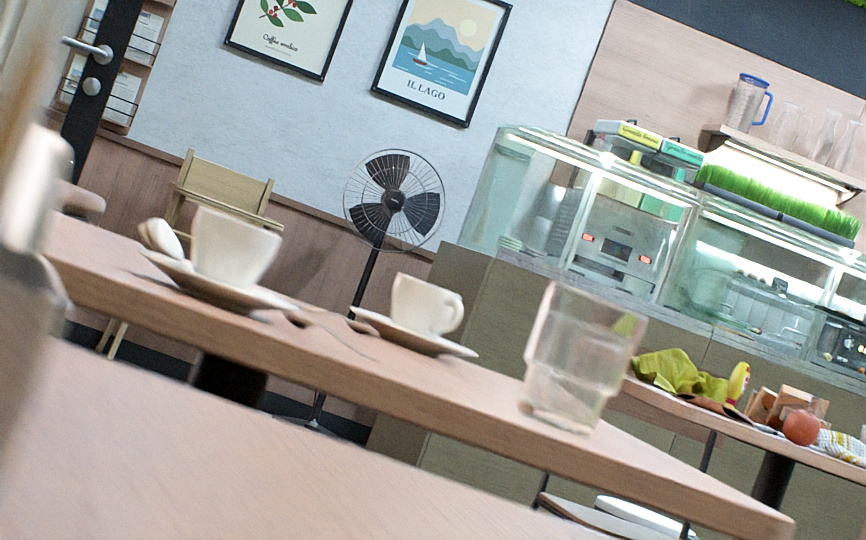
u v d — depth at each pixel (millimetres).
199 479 652
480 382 1886
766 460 4207
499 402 1684
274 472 736
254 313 1648
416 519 753
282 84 9436
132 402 783
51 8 443
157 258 1556
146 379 880
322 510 686
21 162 509
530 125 9666
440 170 9604
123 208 9340
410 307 2014
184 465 670
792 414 3926
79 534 491
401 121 9552
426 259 9618
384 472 867
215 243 1572
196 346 1448
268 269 9485
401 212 9585
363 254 9561
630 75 9716
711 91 9796
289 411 9550
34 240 607
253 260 1578
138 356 9400
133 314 1436
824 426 4231
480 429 1493
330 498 723
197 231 1583
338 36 9446
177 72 9343
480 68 9592
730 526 1538
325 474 786
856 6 9893
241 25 9371
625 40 9698
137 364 9403
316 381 1466
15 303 429
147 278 1581
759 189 9624
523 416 1615
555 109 9682
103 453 630
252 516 618
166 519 557
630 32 9699
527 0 9616
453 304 2007
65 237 1717
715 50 9783
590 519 4632
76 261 1468
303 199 9496
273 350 1458
